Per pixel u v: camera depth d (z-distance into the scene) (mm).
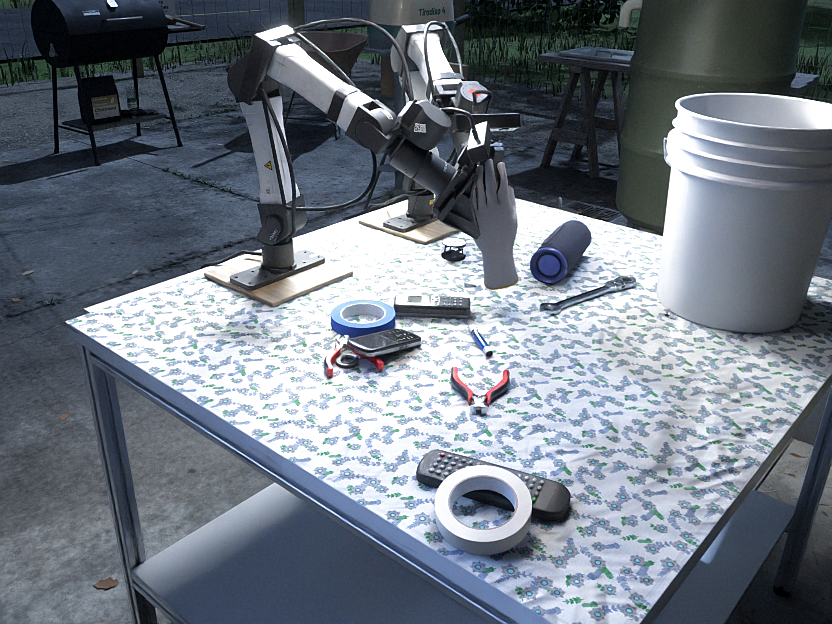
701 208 1331
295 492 1066
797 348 1338
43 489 2173
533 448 1063
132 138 5754
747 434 1104
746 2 2579
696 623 1501
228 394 1170
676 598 1557
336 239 1764
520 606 820
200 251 3784
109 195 4536
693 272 1383
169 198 4508
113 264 3618
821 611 1834
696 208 1340
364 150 5577
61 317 3122
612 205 4557
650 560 877
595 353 1308
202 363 1252
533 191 4773
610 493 981
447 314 1410
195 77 8133
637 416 1139
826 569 1957
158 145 5587
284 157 1454
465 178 1336
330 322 1391
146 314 1405
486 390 1195
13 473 2233
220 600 1528
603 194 4746
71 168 5019
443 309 1406
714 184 1299
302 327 1372
